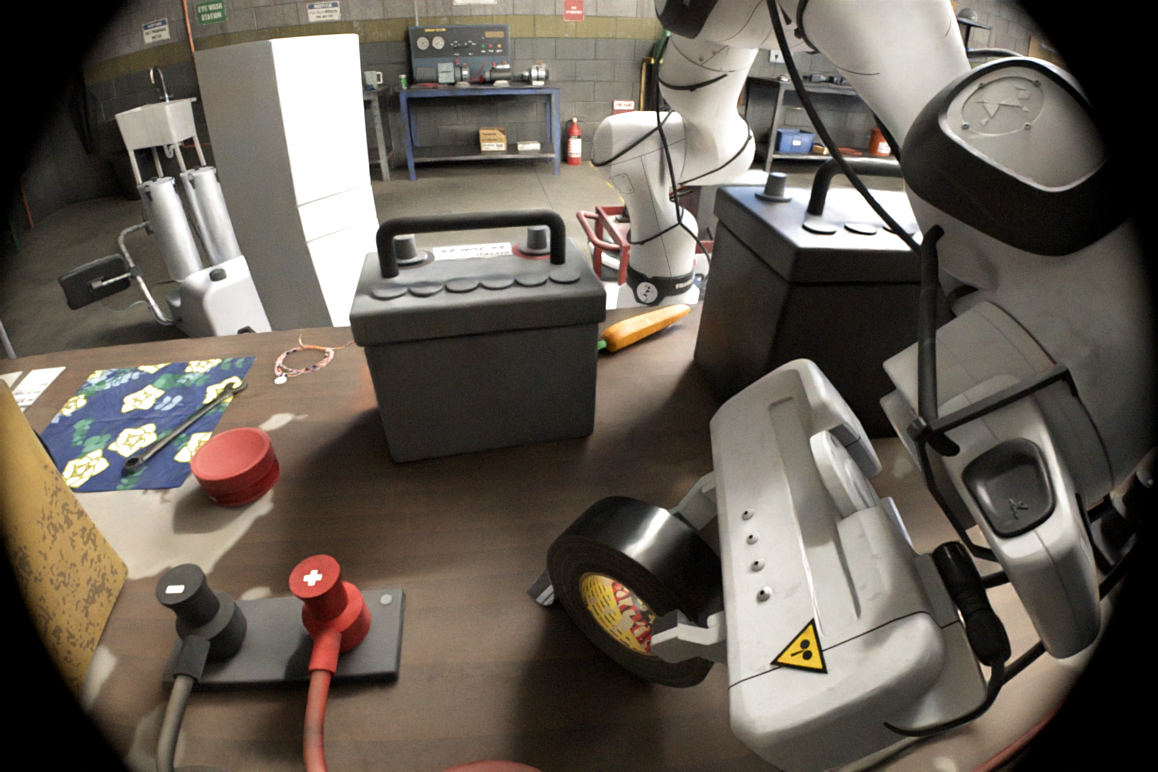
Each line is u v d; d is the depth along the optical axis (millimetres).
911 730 132
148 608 323
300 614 318
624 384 557
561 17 4621
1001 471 140
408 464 452
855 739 145
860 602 161
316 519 398
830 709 142
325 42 1048
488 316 383
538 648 317
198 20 4051
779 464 241
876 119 363
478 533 391
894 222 329
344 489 426
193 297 1955
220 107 1114
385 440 477
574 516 406
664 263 838
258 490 409
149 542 369
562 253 430
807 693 151
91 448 453
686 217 819
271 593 342
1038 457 132
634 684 299
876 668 141
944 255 220
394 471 444
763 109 5398
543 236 448
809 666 157
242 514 399
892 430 477
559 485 433
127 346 615
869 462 240
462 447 455
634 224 833
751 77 5065
